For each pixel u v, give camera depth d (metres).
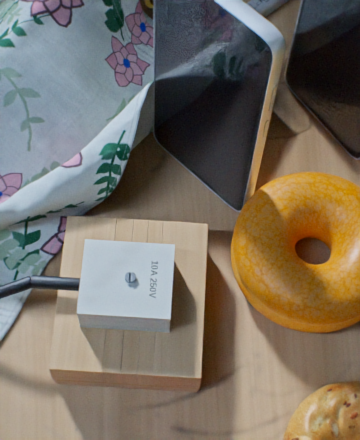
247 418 0.485
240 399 0.489
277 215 0.494
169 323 0.461
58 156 0.529
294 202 0.498
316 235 0.512
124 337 0.472
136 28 0.575
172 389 0.486
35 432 0.479
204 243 0.497
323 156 0.558
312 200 0.500
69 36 0.525
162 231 0.500
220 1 0.398
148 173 0.550
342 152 0.559
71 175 0.493
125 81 0.555
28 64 0.511
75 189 0.497
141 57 0.572
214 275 0.521
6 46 0.509
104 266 0.466
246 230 0.492
